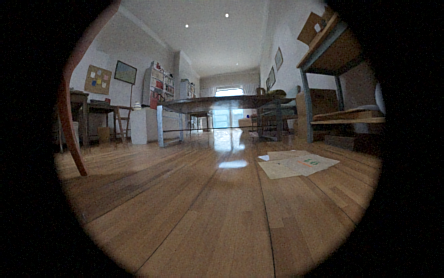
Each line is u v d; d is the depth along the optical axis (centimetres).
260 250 9.3
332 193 15.8
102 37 112.9
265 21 236.4
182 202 22.0
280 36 183.4
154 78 275.7
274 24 189.5
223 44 378.7
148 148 97.6
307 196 18.4
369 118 20.7
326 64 61.3
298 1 71.4
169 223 15.0
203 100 99.8
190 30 286.3
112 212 13.6
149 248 8.9
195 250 10.1
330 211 11.5
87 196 14.6
